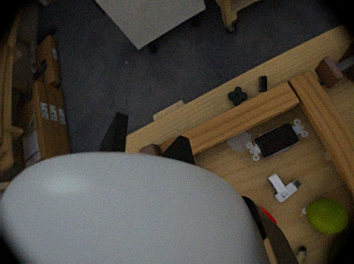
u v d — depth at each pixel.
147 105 1.344
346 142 0.251
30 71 1.879
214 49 1.246
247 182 0.344
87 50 1.716
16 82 1.642
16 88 1.588
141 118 1.340
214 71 1.215
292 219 0.304
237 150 0.362
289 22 1.098
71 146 1.533
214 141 0.323
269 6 1.167
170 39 1.392
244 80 0.384
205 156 0.381
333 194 0.288
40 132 1.318
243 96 0.366
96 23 1.763
